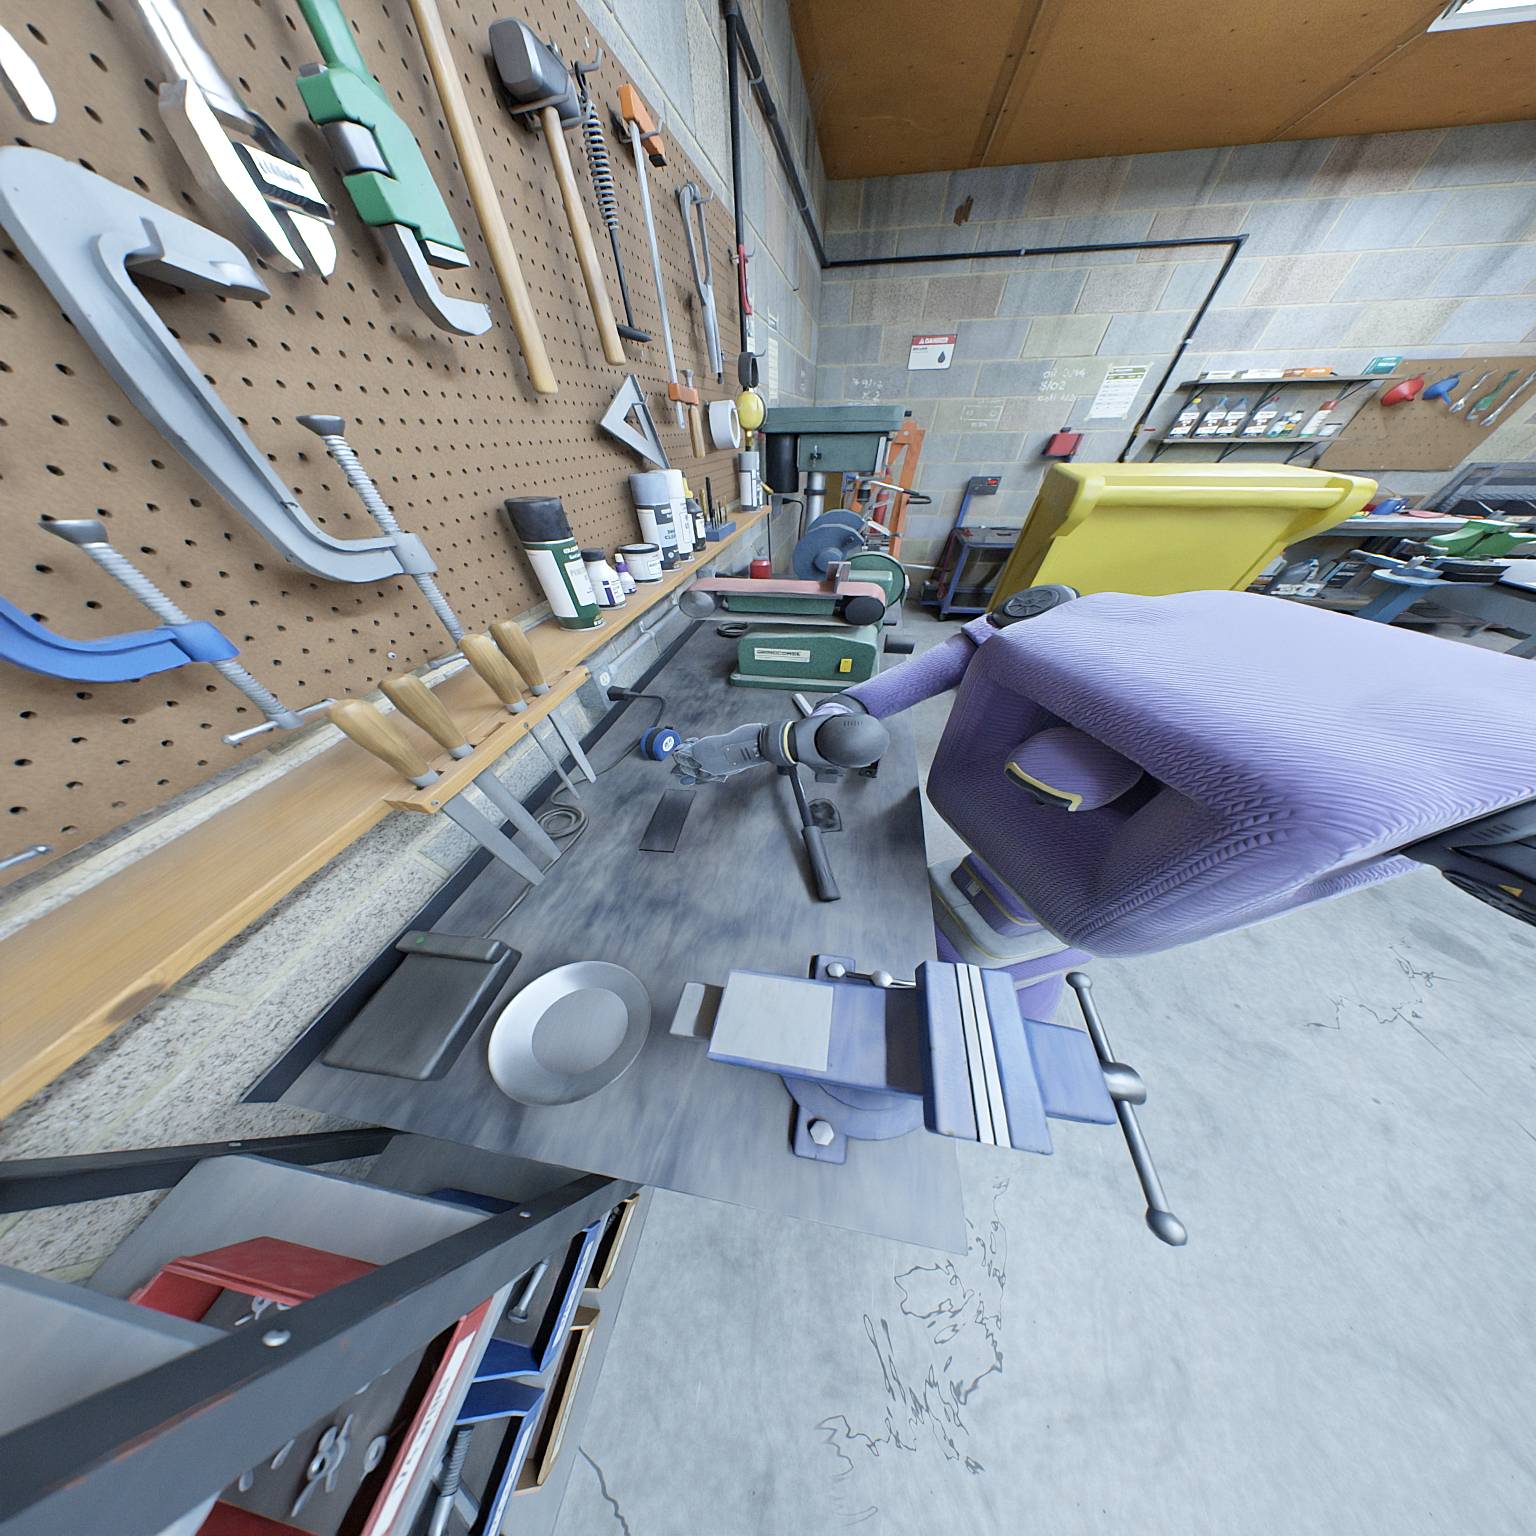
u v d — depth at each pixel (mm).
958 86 1627
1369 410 2598
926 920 555
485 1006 465
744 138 1157
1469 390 2478
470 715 465
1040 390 2758
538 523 529
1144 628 446
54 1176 294
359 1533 238
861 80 1591
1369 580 3178
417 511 444
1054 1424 703
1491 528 1710
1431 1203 895
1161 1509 647
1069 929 536
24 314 229
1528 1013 1176
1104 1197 908
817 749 452
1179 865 373
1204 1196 907
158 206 241
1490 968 1273
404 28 370
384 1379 277
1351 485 1362
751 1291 815
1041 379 2718
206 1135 378
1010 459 3063
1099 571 1807
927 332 2628
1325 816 284
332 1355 179
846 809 716
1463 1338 764
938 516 3421
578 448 668
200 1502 141
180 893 290
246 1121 405
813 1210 351
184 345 282
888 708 672
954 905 892
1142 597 498
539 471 598
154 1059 339
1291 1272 825
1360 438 2699
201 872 303
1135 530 1665
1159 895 404
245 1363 158
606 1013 460
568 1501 658
